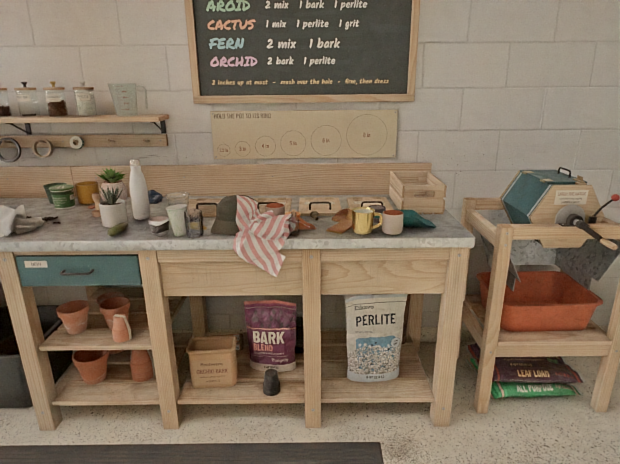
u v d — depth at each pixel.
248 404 2.148
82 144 2.202
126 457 1.847
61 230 1.811
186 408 2.125
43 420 1.977
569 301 2.195
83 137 2.229
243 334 2.476
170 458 1.841
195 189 2.314
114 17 2.075
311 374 1.906
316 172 2.288
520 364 2.174
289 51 2.114
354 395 1.992
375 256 1.738
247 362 2.248
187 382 2.088
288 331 2.110
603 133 2.255
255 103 2.201
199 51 2.112
